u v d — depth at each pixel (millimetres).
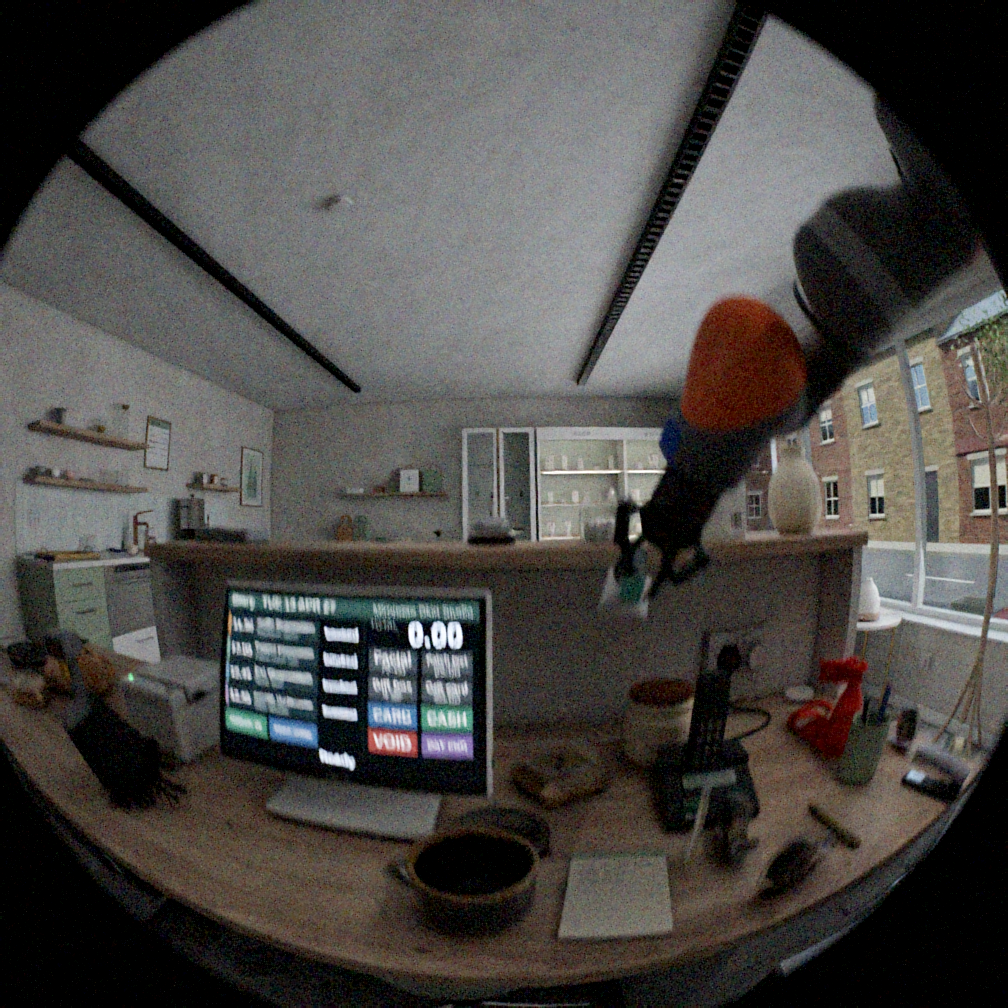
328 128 1142
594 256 2203
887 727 386
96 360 2201
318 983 490
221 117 895
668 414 5162
